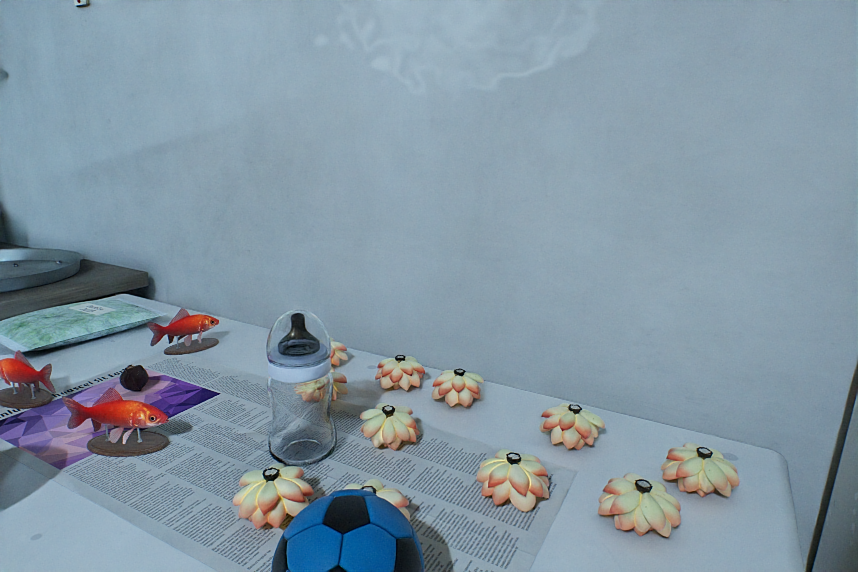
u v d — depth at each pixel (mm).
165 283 1202
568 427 536
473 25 745
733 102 621
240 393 649
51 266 1196
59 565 385
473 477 497
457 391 613
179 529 422
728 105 624
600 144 700
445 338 880
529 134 741
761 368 667
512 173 765
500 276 809
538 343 803
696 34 624
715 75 624
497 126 761
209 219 1088
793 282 631
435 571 387
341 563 289
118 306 866
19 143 1363
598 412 624
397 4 792
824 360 634
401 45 803
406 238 874
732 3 601
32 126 1318
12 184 1423
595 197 718
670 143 661
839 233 600
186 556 396
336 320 984
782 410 666
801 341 641
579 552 409
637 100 668
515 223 779
